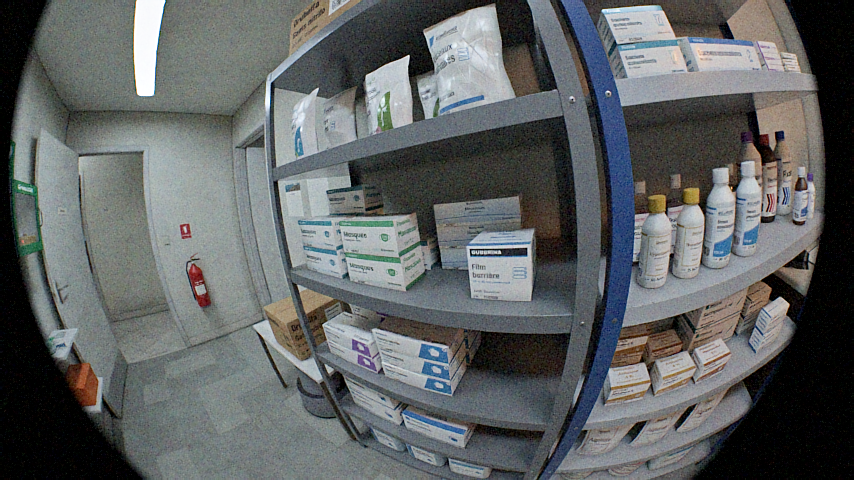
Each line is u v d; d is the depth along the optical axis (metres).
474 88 0.413
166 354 0.887
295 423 0.767
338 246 0.631
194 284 1.407
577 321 0.279
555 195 0.688
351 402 0.709
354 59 0.707
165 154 1.429
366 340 0.611
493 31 0.396
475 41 0.410
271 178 0.707
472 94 0.420
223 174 2.039
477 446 0.429
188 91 1.328
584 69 0.288
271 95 0.748
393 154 0.507
